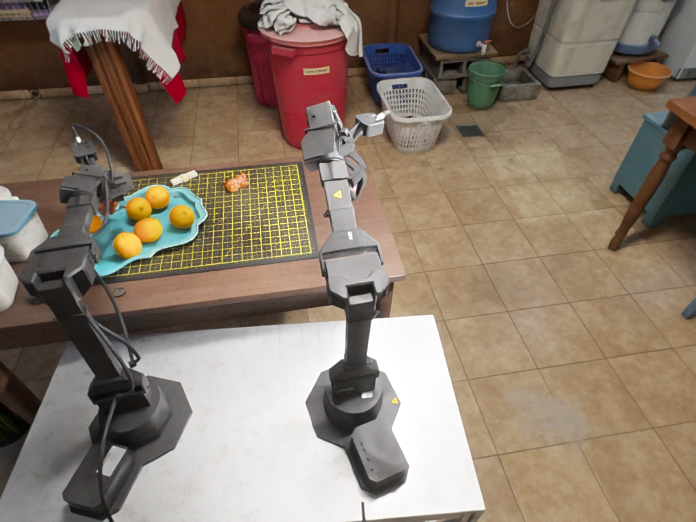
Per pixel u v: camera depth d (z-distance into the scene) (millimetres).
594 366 1829
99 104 3362
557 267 2209
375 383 977
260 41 2911
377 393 961
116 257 1156
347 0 3298
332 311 2022
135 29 2102
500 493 1498
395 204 2550
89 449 909
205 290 1084
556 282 2141
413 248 2302
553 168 2790
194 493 902
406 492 902
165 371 1091
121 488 899
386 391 1044
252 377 1079
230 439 976
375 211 1288
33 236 1149
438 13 3127
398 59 3538
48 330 1099
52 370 1819
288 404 1031
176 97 2442
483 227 2412
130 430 909
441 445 967
